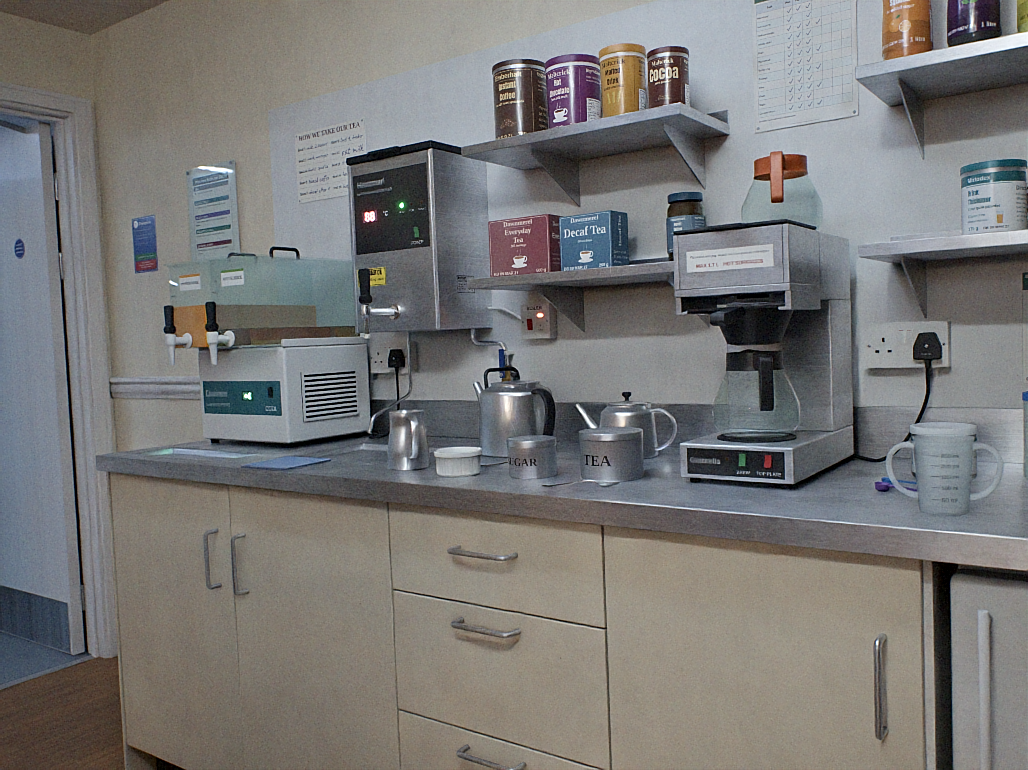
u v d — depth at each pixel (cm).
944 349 161.8
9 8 300.0
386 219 217.2
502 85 198.2
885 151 168.7
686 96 176.6
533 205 216.8
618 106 182.4
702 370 193.5
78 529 356.9
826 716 122.4
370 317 209.6
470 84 225.7
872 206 170.7
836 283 159.8
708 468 148.5
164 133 305.1
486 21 222.0
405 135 239.8
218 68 285.5
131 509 222.9
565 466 175.8
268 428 228.0
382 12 242.3
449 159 212.4
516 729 154.7
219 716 206.5
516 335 222.4
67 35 321.3
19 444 348.6
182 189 301.1
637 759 140.7
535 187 216.1
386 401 248.5
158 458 214.9
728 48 185.4
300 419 226.8
